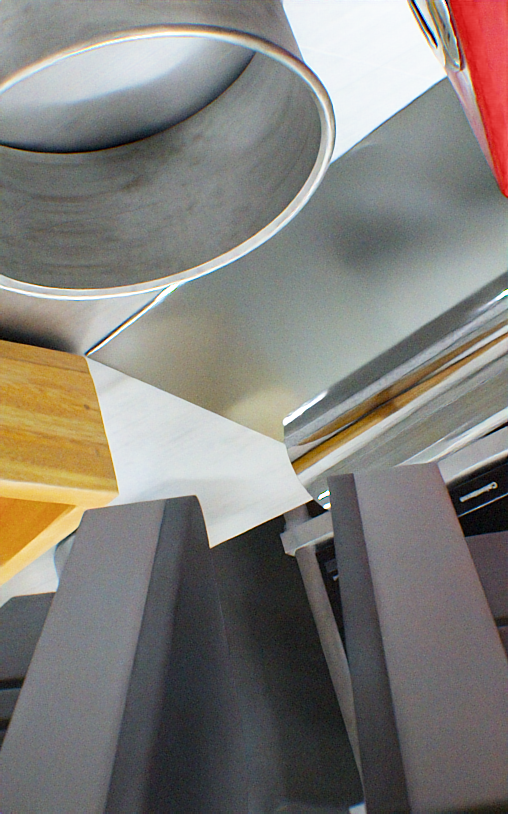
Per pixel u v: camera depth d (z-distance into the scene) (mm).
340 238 363
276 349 405
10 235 278
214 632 75
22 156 295
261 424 442
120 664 55
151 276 288
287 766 2006
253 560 2241
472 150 340
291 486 536
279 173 279
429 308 399
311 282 379
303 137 268
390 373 427
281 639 2198
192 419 454
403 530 65
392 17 290
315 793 2049
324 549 2034
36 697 53
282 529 2416
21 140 295
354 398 435
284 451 501
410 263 378
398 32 296
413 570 60
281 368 415
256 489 529
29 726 51
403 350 417
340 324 399
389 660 52
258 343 401
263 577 2246
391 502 68
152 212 296
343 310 393
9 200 284
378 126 328
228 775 72
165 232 293
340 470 442
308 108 261
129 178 300
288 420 442
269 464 509
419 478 71
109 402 426
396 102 320
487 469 1958
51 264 282
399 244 370
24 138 294
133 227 294
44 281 279
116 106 293
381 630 55
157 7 219
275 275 373
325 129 253
